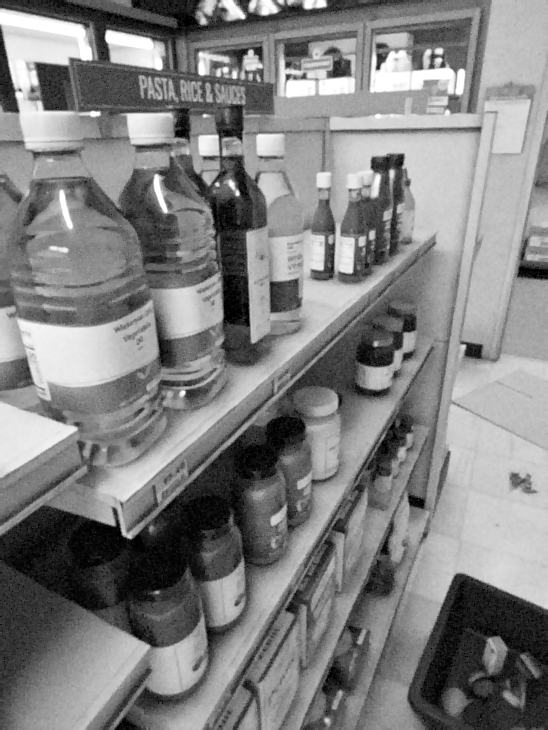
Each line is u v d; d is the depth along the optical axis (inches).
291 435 27.86
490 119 46.96
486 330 121.03
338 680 47.09
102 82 26.48
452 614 53.63
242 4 115.02
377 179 36.93
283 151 23.48
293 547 28.71
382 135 53.92
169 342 18.11
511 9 94.52
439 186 53.23
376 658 48.96
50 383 15.21
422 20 101.01
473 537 70.72
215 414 19.18
